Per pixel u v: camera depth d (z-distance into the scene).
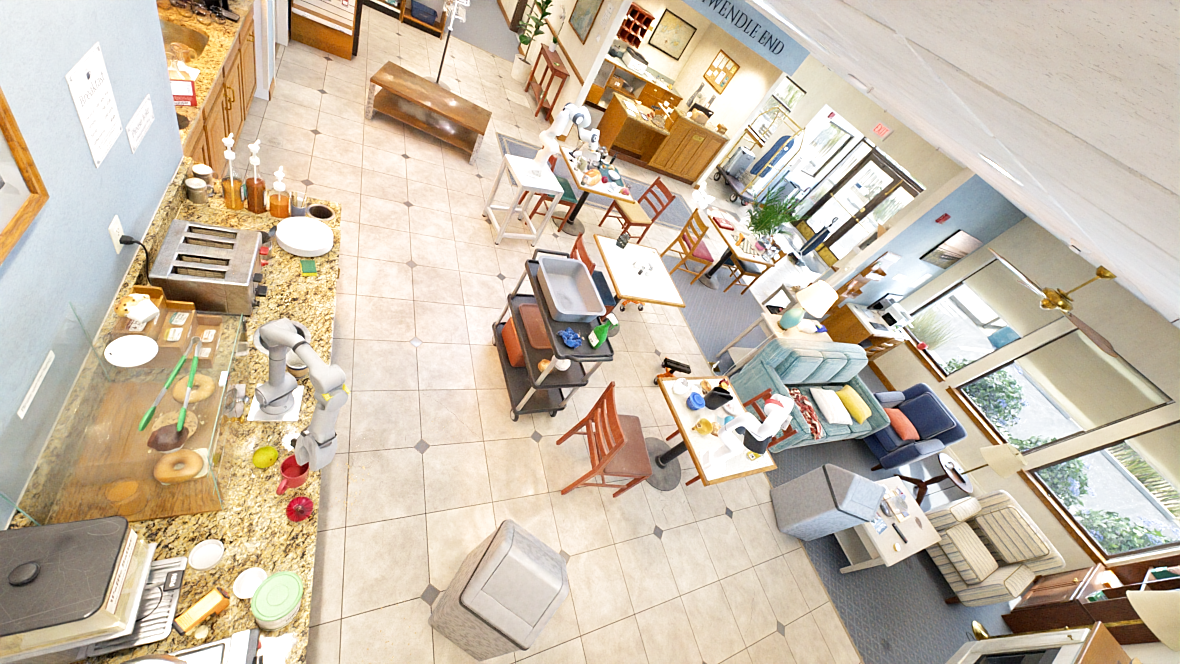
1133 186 0.558
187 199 1.879
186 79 2.137
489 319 3.509
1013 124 0.734
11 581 0.737
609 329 4.149
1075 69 0.352
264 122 3.692
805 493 3.483
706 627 2.735
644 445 2.826
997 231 5.524
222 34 2.735
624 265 3.659
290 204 2.136
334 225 2.187
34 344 1.041
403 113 4.569
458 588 1.857
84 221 1.199
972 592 3.839
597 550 2.708
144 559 1.000
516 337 3.041
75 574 0.794
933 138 3.710
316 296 1.884
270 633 1.171
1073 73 0.362
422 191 4.142
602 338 2.552
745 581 3.100
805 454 4.456
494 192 4.163
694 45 8.449
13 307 0.959
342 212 3.471
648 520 3.030
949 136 2.094
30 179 0.928
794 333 4.390
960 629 3.899
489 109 6.033
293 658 1.162
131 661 0.902
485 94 6.290
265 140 3.563
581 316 2.640
